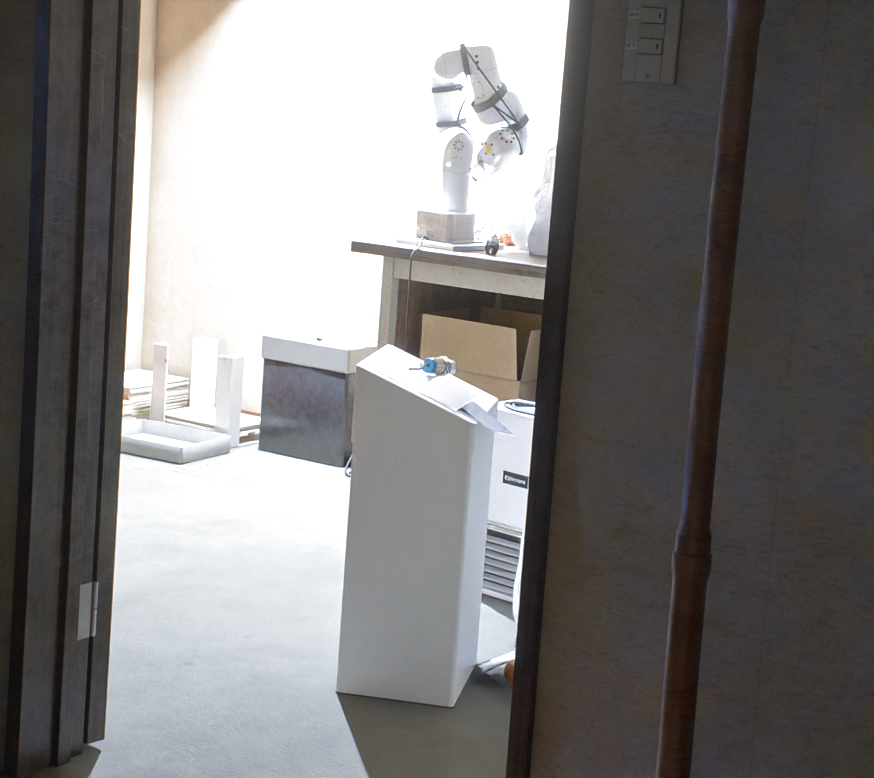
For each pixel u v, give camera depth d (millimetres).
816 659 2312
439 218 4795
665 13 2337
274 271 5871
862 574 2270
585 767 2505
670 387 2385
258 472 5395
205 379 5999
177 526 4728
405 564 3524
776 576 2331
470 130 5433
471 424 3461
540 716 2536
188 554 4477
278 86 5797
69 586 3093
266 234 5875
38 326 2965
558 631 2508
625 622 2452
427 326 4884
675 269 2367
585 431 2458
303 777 3162
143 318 6185
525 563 2513
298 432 5603
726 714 2385
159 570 4325
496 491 4250
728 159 2077
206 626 3935
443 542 3505
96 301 3063
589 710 2494
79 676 3164
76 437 3054
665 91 2353
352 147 5666
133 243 6094
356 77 5635
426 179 5531
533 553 2504
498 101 4791
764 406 2318
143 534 4630
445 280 4746
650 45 2348
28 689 3067
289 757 3246
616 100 2391
